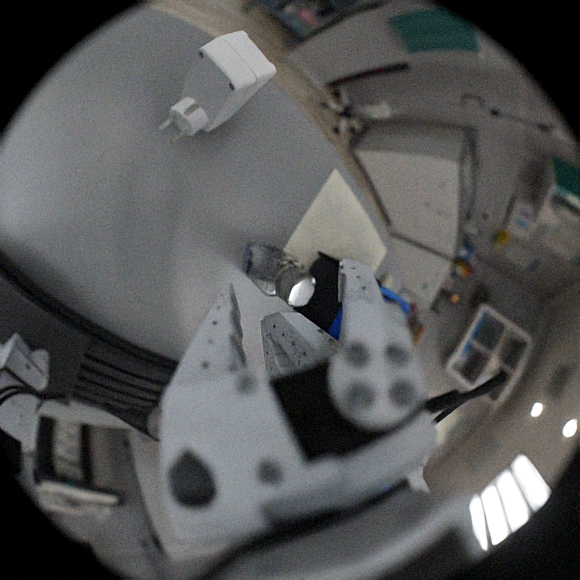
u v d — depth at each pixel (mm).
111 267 143
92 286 134
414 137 754
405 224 1608
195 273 210
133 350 183
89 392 134
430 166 740
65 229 90
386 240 431
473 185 841
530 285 926
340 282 92
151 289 184
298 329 95
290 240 268
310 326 105
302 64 554
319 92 772
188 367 51
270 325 113
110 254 137
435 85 376
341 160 241
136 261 159
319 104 831
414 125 757
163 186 141
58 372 94
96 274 133
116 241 136
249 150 170
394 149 849
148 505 460
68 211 85
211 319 70
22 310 53
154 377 192
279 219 240
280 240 258
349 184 275
